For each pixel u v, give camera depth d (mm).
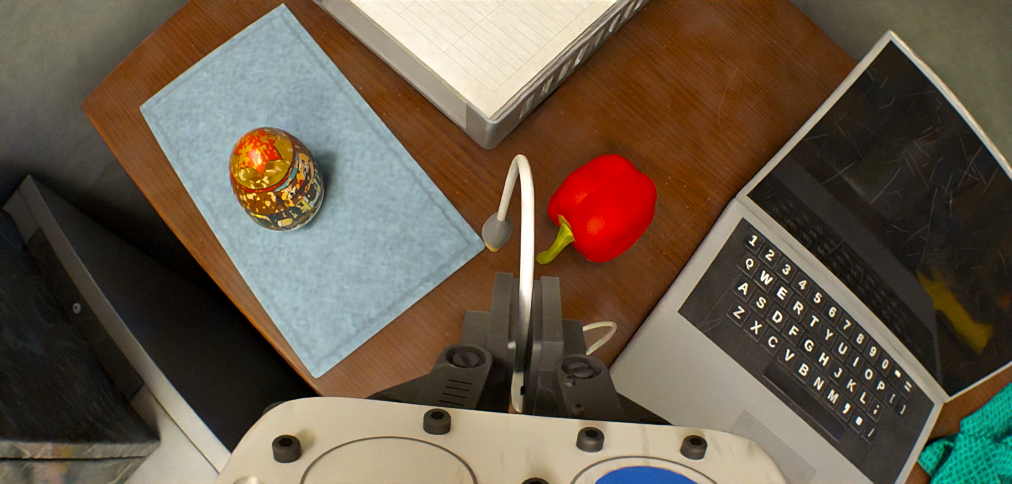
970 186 380
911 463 490
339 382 500
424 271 527
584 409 128
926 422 502
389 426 106
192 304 912
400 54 580
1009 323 407
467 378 136
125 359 513
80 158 640
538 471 96
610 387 136
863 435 495
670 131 581
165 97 555
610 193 483
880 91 397
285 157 439
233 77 565
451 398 128
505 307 162
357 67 578
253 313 510
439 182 552
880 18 567
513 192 554
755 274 531
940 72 542
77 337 500
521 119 562
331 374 501
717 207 563
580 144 571
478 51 575
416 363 509
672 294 522
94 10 511
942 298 453
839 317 526
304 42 579
